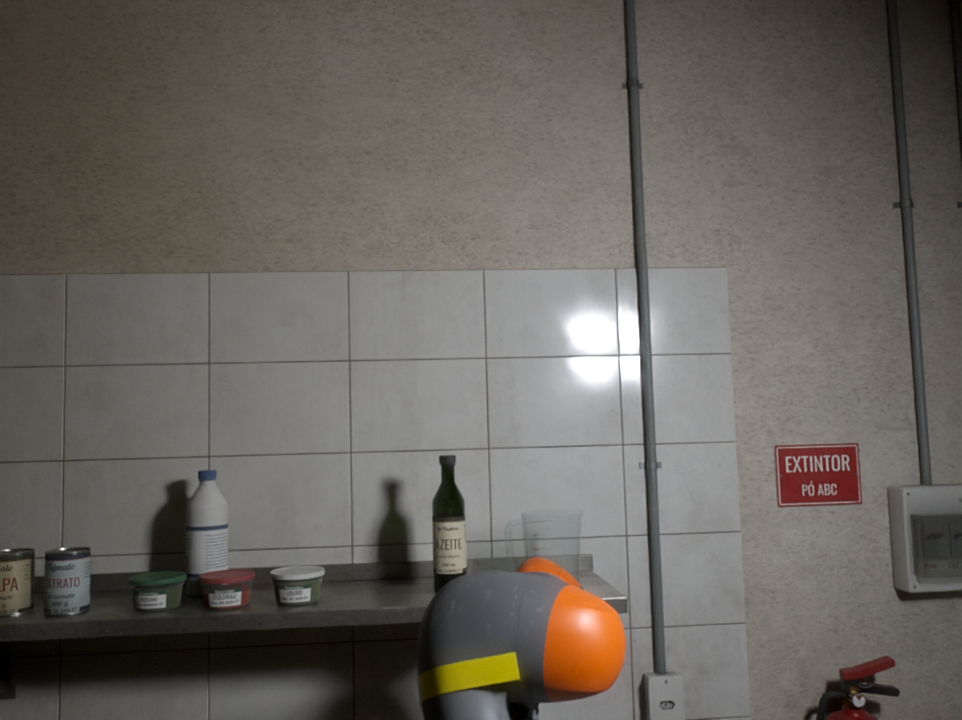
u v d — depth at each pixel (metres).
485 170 1.832
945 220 1.910
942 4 1.958
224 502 1.621
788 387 1.845
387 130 1.822
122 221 1.758
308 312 1.765
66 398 1.709
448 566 1.529
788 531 1.816
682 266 1.849
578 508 1.775
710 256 1.857
